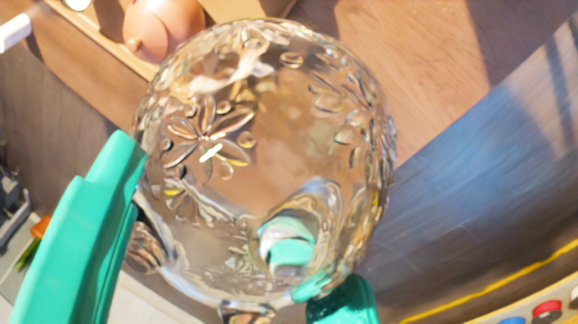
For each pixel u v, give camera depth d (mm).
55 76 1751
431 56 356
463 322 1980
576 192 1136
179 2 350
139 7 349
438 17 327
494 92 1059
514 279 1578
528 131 1087
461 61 346
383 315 2170
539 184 1193
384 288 1955
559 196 1184
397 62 375
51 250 52
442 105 387
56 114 1975
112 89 548
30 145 2401
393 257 1749
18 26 490
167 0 344
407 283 1859
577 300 1214
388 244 1696
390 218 1580
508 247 1454
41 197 2990
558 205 1210
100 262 59
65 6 457
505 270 1557
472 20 314
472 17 312
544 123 1041
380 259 1790
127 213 73
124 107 565
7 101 2153
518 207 1298
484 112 1117
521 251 1441
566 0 253
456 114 387
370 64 388
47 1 444
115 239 66
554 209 1230
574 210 1189
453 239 1537
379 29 359
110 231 66
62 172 2428
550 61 906
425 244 1616
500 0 289
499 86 1039
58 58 548
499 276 1599
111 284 58
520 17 289
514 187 1249
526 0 276
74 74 558
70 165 2301
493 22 306
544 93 979
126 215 72
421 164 1345
